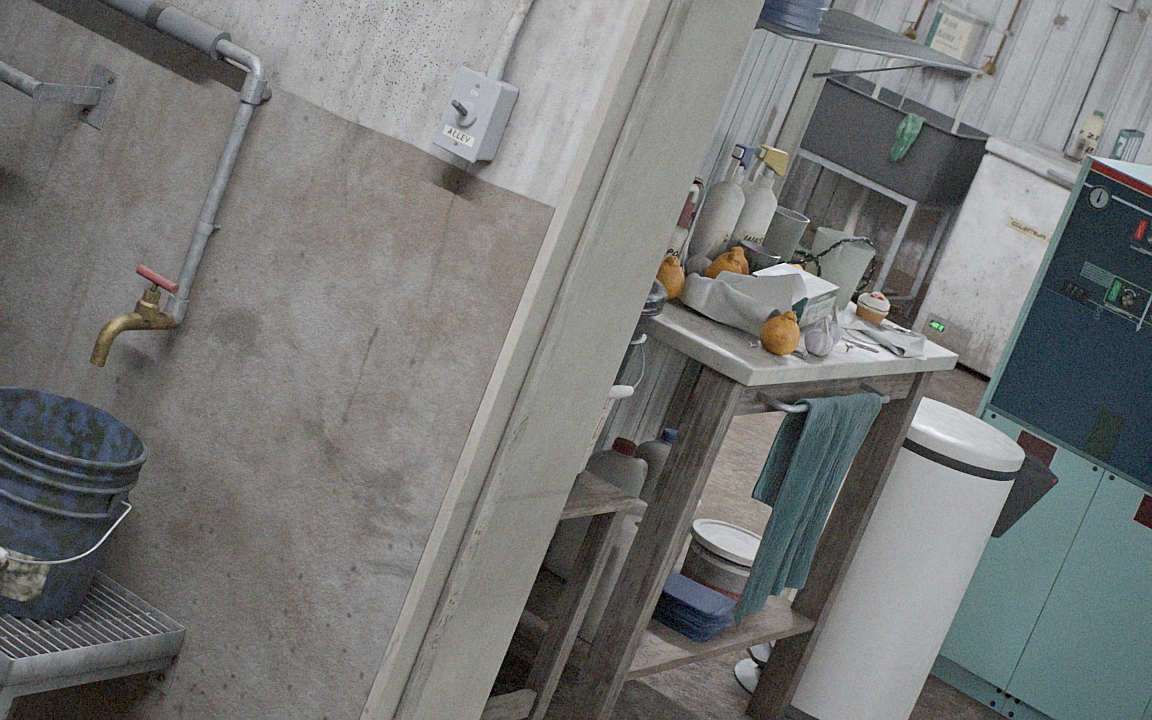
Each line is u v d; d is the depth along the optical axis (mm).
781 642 5380
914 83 10417
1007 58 10208
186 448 3791
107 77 3847
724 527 5322
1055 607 5918
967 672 6077
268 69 3700
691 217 4939
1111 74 9996
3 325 3968
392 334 3600
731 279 4808
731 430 7634
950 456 5349
